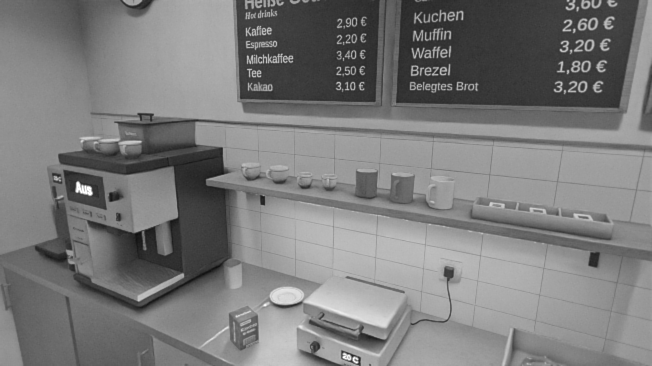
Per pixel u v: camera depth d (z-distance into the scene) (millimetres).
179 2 1868
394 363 1267
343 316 1236
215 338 1387
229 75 1809
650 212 1132
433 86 1340
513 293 1369
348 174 1596
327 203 1391
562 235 1051
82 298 1665
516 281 1356
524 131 1258
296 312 1552
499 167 1308
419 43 1333
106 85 2275
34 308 1977
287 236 1822
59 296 1812
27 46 2059
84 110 2356
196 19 1838
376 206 1300
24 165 2115
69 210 1675
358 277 1675
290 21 1560
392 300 1315
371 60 1429
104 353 1721
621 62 1079
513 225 1126
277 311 1558
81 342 1808
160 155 1601
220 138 1904
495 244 1365
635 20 1047
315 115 1627
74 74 2281
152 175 1516
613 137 1147
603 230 1021
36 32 2087
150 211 1528
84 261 1681
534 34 1165
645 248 968
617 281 1208
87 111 2372
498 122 1290
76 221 1665
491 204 1184
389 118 1472
